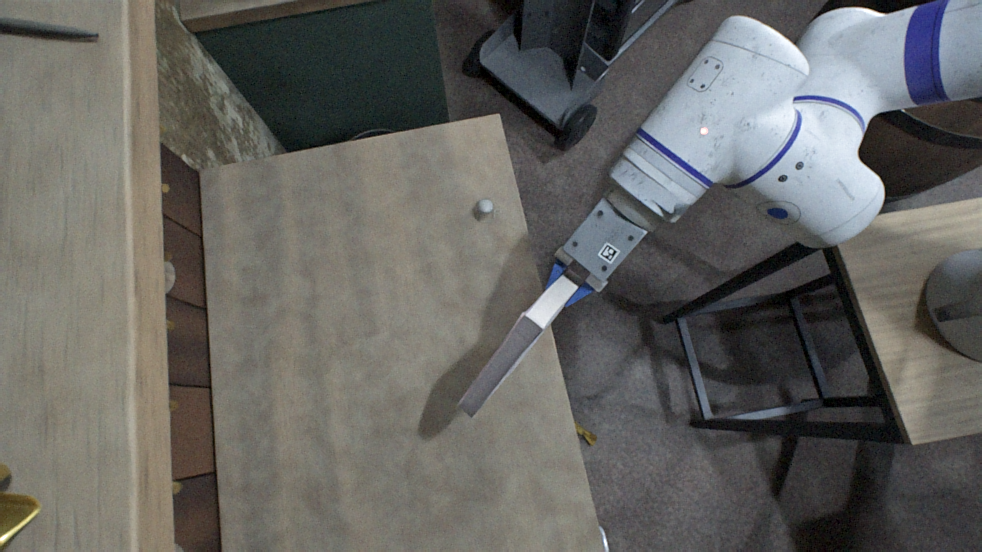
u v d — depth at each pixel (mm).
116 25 302
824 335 1793
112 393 245
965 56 457
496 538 797
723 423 1467
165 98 954
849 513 1640
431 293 904
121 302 257
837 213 518
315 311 897
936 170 1429
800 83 478
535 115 2041
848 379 1752
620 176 537
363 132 1609
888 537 1620
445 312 894
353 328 889
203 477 797
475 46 1928
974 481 1660
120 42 299
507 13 2174
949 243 899
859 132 525
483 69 2038
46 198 272
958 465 1674
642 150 521
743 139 489
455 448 834
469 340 881
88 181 275
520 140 2012
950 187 1937
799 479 1669
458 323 889
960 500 1646
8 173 277
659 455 1693
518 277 910
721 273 1858
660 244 1890
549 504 809
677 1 2181
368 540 799
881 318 865
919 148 1364
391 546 796
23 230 268
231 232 939
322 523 806
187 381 806
